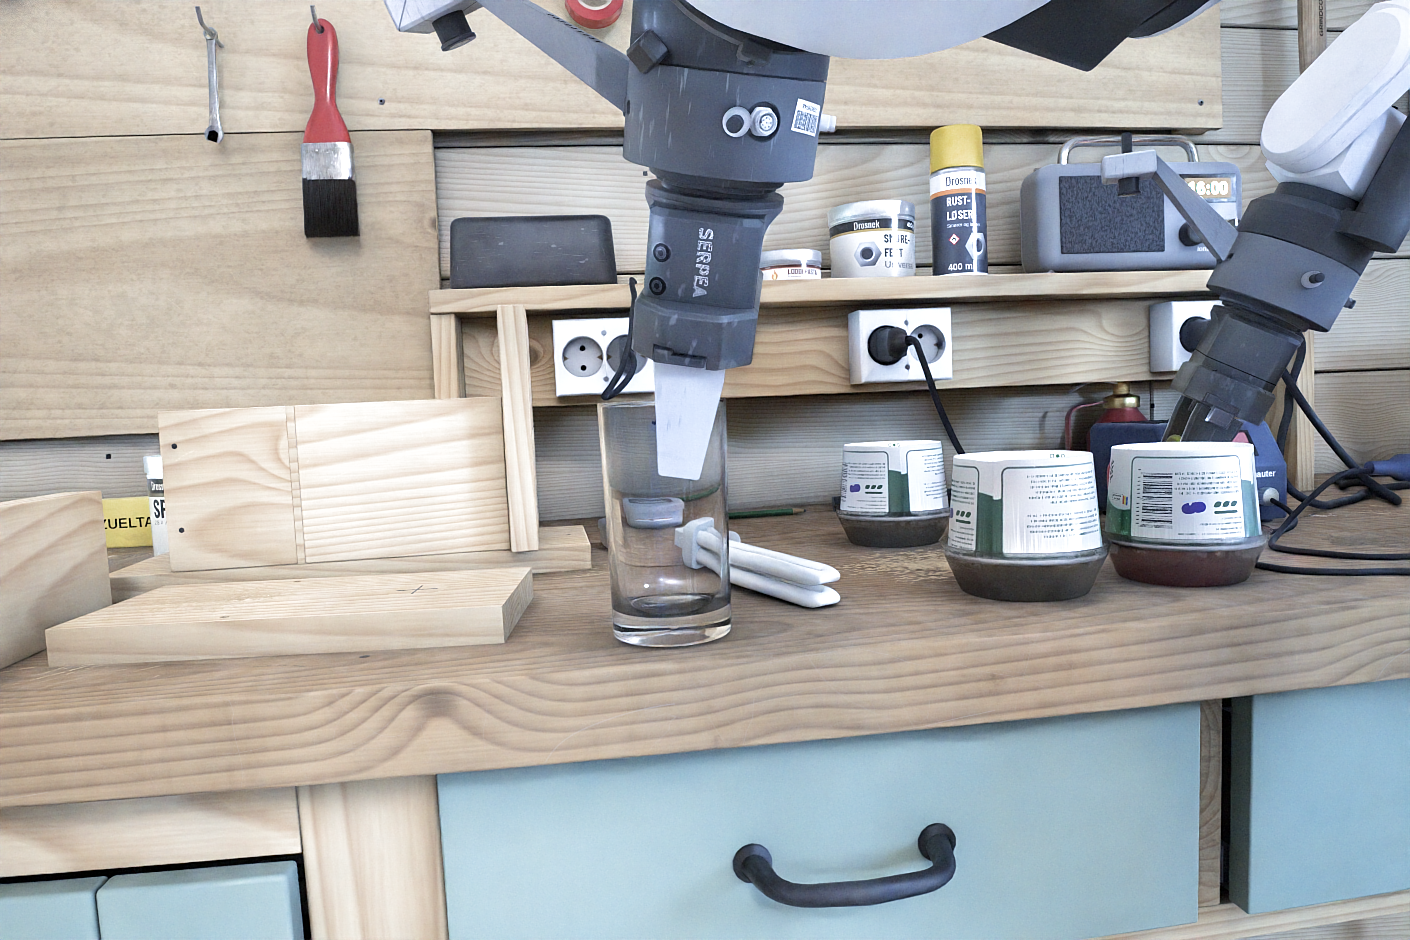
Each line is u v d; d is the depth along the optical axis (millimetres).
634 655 442
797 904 426
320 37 901
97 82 908
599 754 424
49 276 914
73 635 463
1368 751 508
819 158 1039
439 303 830
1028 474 503
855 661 438
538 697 419
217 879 430
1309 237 595
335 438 649
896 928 477
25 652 482
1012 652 448
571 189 1006
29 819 430
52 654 463
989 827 480
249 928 431
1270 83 1106
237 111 927
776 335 919
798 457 1059
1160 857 495
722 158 371
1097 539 516
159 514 757
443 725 414
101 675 444
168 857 440
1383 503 842
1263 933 529
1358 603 474
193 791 401
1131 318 968
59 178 909
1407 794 514
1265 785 501
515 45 959
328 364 956
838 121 1009
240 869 439
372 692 409
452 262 867
